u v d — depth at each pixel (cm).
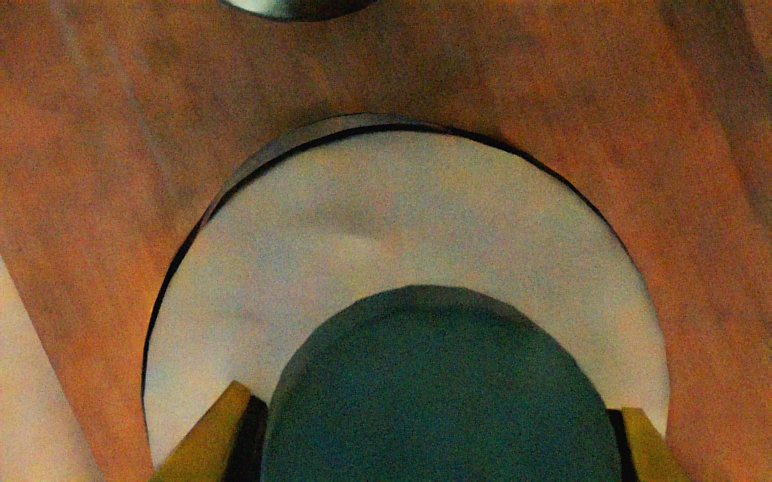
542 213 19.5
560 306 18.7
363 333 15.8
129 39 31.5
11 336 35.9
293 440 15.8
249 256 19.3
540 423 15.9
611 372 19.1
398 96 31.8
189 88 31.6
